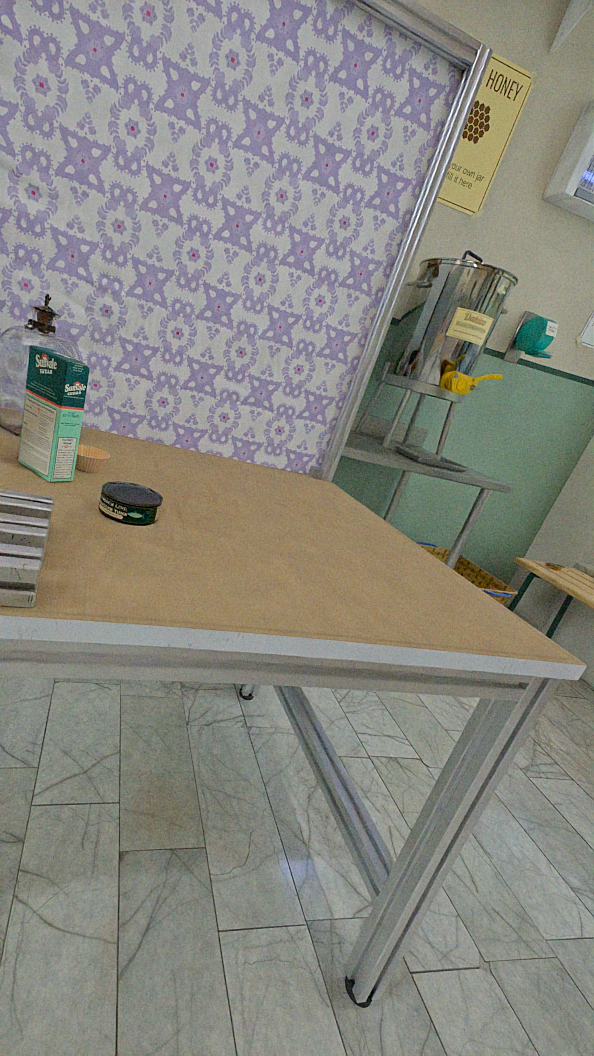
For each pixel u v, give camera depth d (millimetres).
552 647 658
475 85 1001
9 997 761
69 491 700
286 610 544
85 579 489
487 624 669
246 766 1252
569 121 1819
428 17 938
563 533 2430
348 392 1211
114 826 1024
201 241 1005
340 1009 859
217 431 1172
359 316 1150
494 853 1239
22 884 892
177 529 678
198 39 888
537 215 1921
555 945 1076
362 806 962
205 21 882
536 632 691
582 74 1771
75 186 921
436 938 1011
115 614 447
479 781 698
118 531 618
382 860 881
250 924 931
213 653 490
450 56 987
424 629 599
